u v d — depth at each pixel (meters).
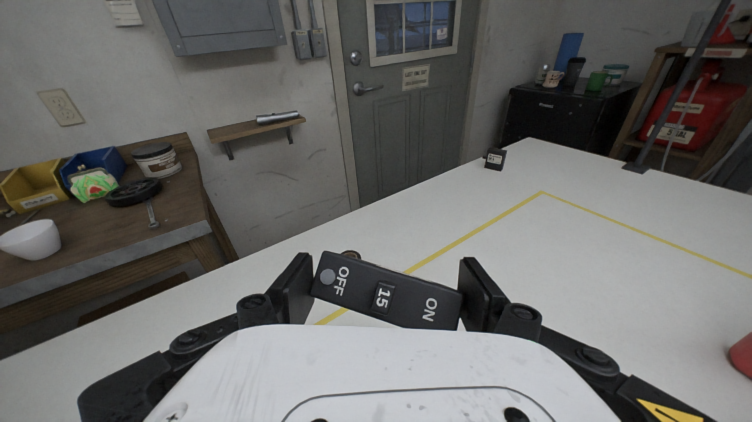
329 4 1.115
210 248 0.741
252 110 1.157
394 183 1.823
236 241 1.394
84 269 0.566
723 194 0.770
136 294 1.068
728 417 0.362
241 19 0.897
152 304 0.593
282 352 0.067
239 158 1.217
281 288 0.107
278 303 0.109
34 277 0.530
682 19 1.479
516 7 1.688
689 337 0.452
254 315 0.094
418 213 0.802
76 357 0.502
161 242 0.624
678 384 0.398
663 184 0.834
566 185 0.870
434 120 1.756
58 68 0.817
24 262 0.569
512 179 0.926
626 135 1.508
